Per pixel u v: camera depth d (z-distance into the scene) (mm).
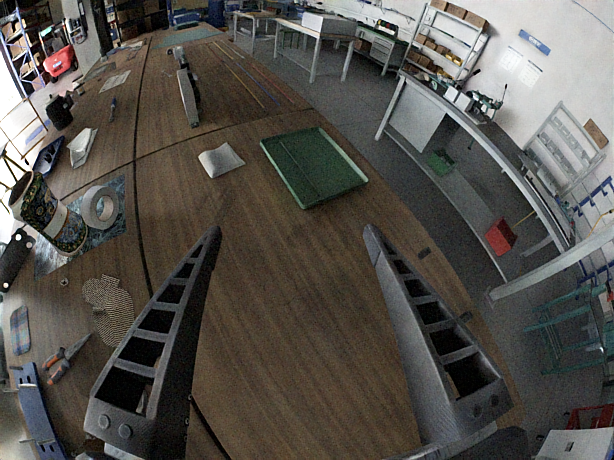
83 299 359
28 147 1344
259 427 315
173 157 625
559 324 1356
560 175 1844
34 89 3024
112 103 751
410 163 2129
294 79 2795
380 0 2954
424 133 1701
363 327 453
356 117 2425
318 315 456
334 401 362
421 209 1815
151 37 1736
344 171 679
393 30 3119
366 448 305
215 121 742
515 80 1912
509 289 1252
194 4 2968
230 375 364
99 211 486
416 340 61
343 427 332
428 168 1860
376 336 445
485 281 1532
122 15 2053
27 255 341
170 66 1048
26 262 333
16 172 1314
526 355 1175
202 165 621
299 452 294
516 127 2299
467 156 2525
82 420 199
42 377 202
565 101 1299
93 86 930
